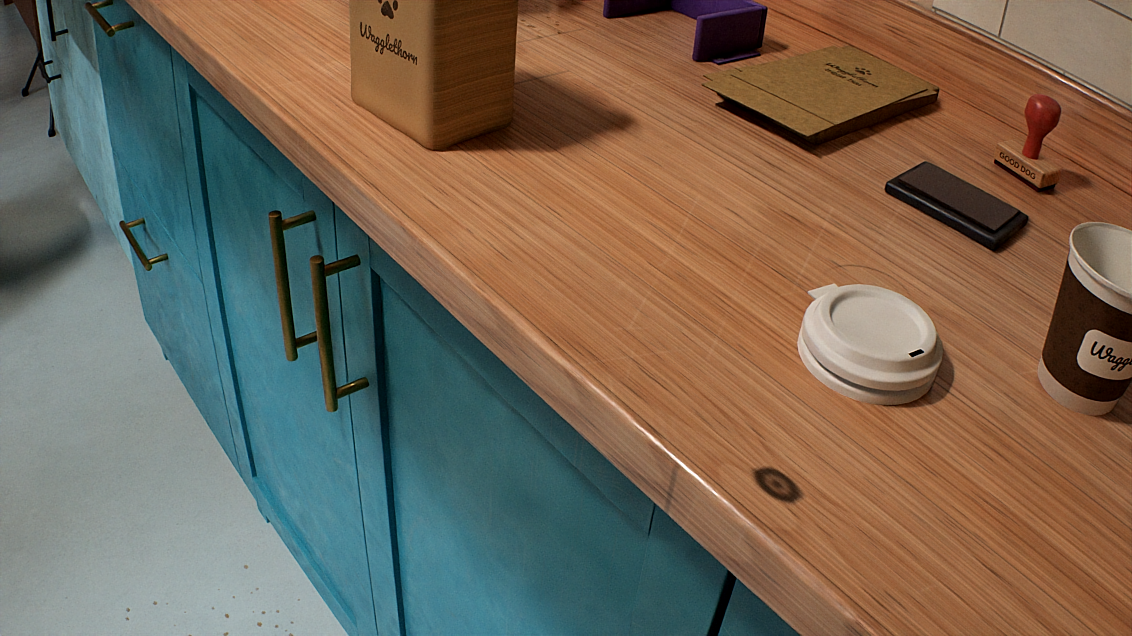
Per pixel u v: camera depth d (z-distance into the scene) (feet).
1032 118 2.324
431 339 2.389
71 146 7.522
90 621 4.449
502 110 2.364
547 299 1.851
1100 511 1.470
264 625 4.578
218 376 4.498
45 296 6.559
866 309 1.771
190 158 3.654
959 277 2.016
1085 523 1.448
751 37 2.940
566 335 1.769
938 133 2.614
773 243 2.063
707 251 2.019
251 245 3.398
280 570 4.863
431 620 3.196
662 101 2.602
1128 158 2.410
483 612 2.767
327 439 3.416
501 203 2.119
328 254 2.702
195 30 2.916
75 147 7.318
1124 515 1.463
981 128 2.684
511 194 2.152
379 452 2.918
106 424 5.586
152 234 4.791
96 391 5.810
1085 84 2.472
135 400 5.778
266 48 2.789
